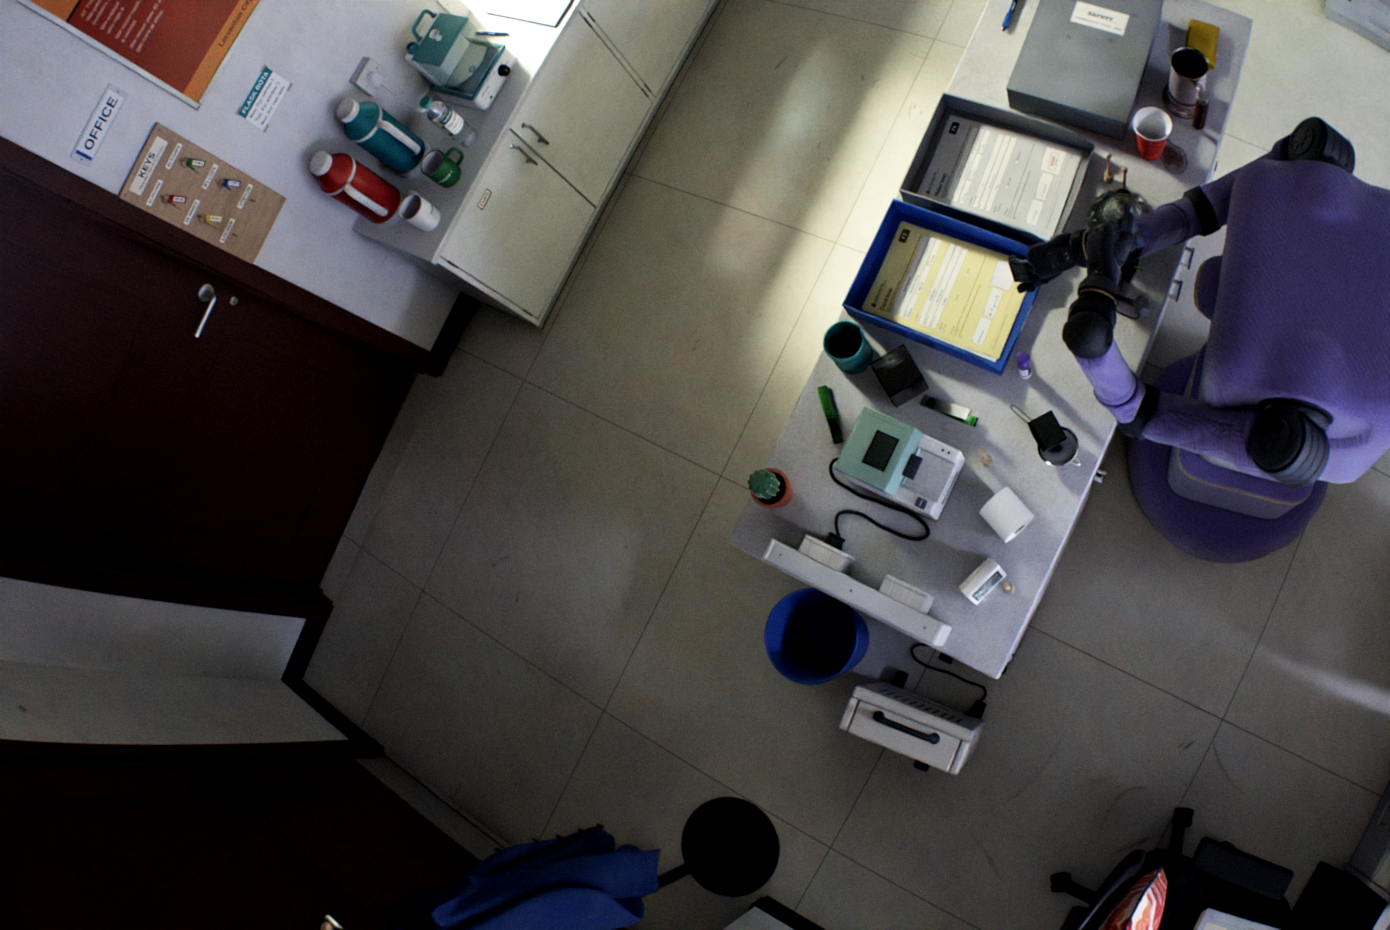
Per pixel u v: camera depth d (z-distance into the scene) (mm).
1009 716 2437
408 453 3326
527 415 3172
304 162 2473
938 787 2465
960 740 2082
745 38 3173
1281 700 2171
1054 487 1719
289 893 2010
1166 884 1713
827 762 2589
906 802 2487
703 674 2772
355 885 2202
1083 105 1759
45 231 1944
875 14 3008
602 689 2877
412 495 3283
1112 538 2431
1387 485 2157
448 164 2538
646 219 3159
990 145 1886
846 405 1899
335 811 2525
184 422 2583
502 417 3207
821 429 1908
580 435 3082
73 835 1671
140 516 2557
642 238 3149
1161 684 2306
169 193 2126
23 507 2170
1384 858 1706
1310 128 1253
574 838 1733
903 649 2579
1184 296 2474
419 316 3140
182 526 2712
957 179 1898
